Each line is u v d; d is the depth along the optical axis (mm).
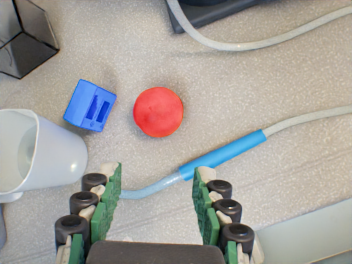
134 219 409
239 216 170
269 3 394
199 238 383
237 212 168
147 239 401
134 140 423
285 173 365
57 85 469
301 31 379
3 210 471
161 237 397
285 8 388
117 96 438
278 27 387
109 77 445
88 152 440
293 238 492
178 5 404
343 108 355
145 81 429
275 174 368
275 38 387
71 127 453
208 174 210
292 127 369
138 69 434
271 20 391
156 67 427
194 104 406
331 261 447
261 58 389
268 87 382
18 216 461
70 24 476
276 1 392
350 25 363
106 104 429
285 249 494
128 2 452
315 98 365
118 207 418
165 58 425
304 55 375
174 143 407
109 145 432
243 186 377
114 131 432
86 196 170
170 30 428
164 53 426
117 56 445
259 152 376
